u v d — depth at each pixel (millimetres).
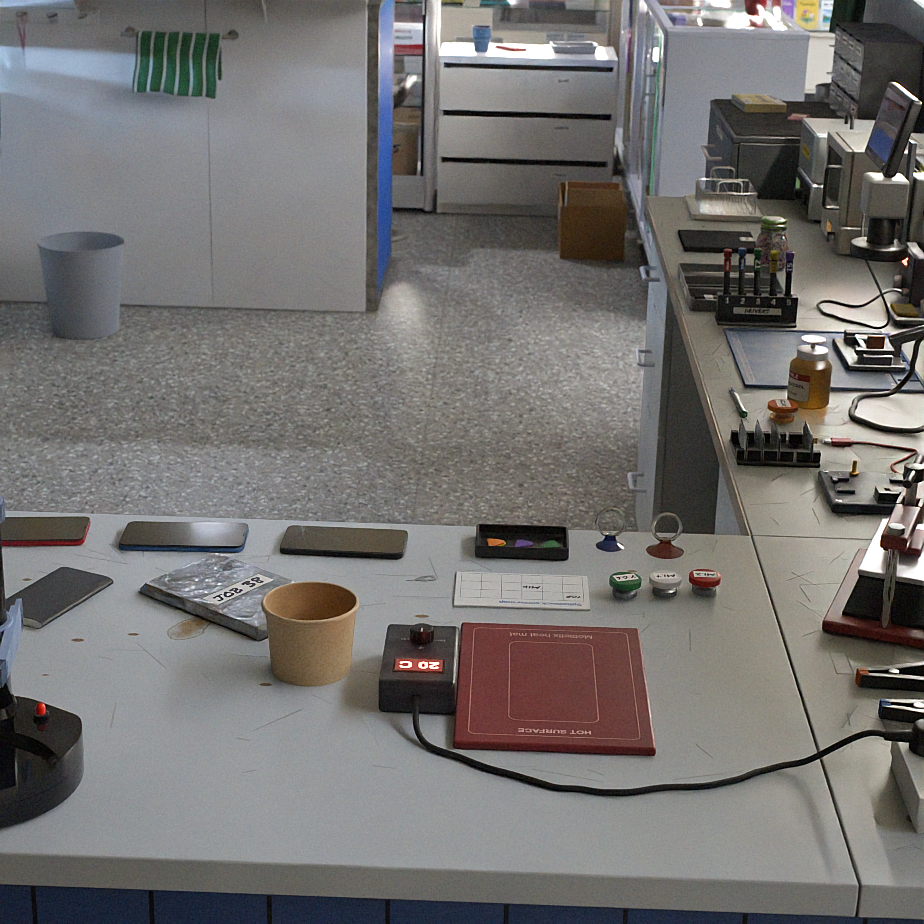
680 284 3313
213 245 6187
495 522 4477
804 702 1793
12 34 5961
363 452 4927
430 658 1783
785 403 2590
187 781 1622
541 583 2038
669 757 1683
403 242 7221
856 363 2826
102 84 6008
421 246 7165
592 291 6577
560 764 1666
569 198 6950
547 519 4503
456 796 1609
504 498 4630
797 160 4023
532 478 4770
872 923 1509
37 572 2042
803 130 3902
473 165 7647
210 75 5913
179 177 6109
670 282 3346
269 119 6031
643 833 1558
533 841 1542
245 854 1514
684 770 1661
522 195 7684
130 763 1650
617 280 6735
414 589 2023
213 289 6241
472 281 6672
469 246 7183
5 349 5741
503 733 1700
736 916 1511
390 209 6860
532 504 4596
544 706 1752
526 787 1626
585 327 6131
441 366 5679
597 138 7590
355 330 6034
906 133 2675
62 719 1623
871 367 2818
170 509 4508
